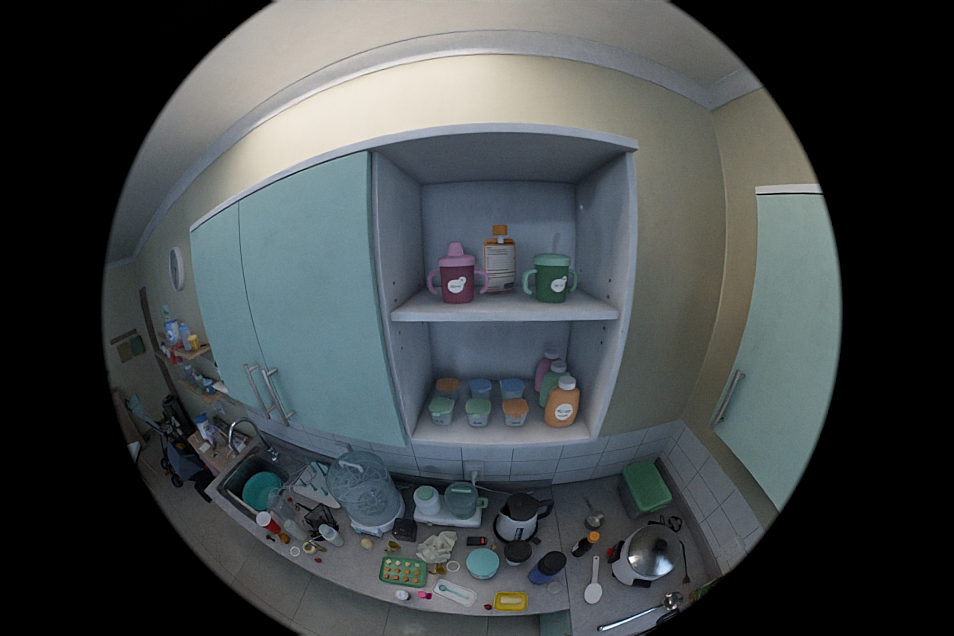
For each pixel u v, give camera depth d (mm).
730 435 266
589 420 443
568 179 471
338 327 365
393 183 370
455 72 432
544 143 290
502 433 465
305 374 406
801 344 120
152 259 720
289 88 391
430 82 446
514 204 537
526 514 555
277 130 488
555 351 577
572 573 407
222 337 417
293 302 360
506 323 627
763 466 136
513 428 478
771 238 185
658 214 505
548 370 576
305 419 453
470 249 578
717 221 472
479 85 444
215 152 477
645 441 744
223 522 612
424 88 453
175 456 583
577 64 385
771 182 216
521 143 297
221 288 371
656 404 686
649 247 537
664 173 464
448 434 468
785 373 152
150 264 741
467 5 229
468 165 406
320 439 875
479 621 495
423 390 569
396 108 476
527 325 625
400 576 427
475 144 305
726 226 468
